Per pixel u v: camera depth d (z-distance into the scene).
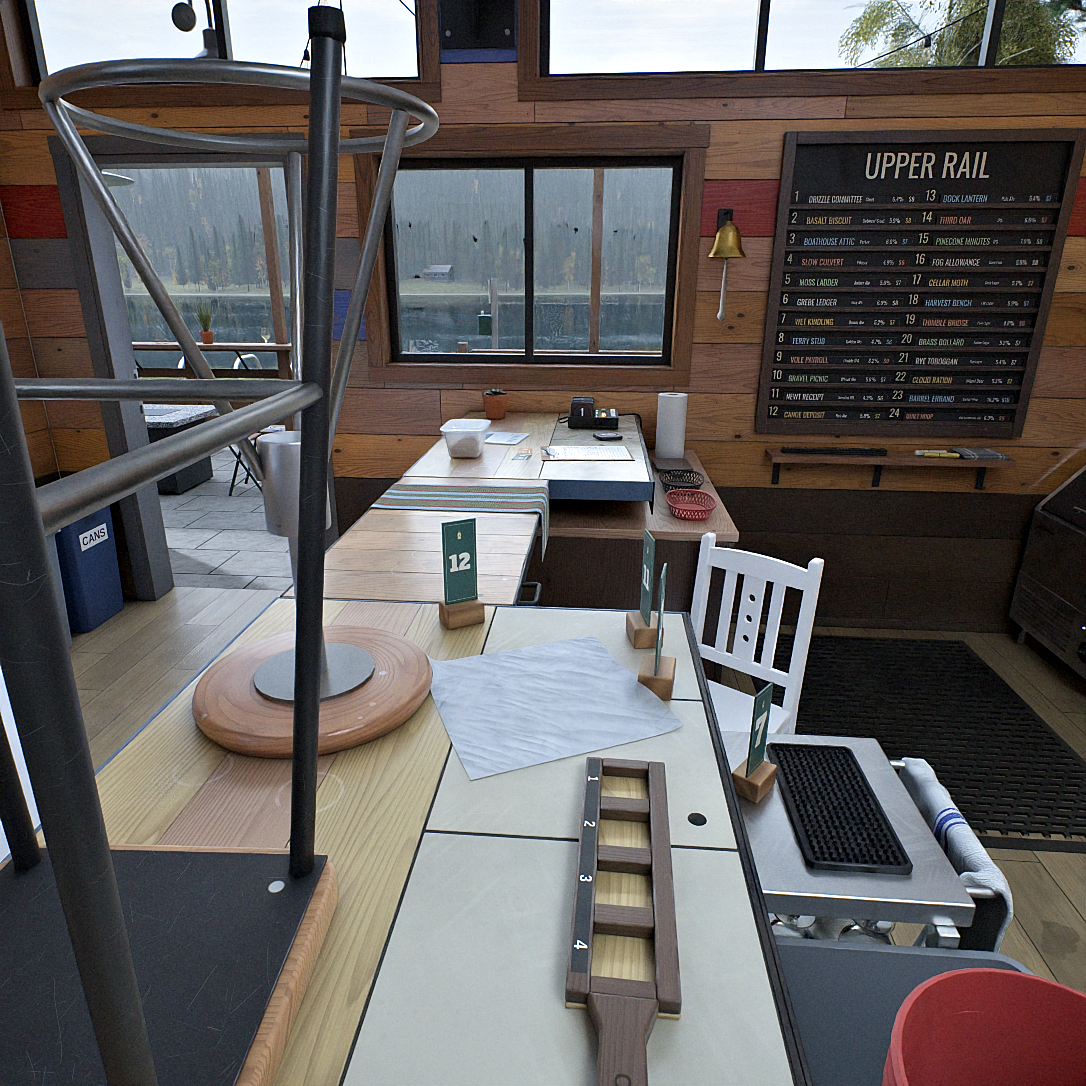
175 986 0.596
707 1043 0.592
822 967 1.031
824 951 1.022
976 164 2.976
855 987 1.037
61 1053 0.544
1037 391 3.255
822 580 3.629
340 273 3.337
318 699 0.670
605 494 2.286
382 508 1.982
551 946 0.678
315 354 0.587
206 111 3.161
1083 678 3.228
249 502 5.758
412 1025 0.605
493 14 2.947
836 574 3.612
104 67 0.654
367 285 0.845
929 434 3.315
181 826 0.826
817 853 1.100
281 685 1.037
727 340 3.293
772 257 3.148
